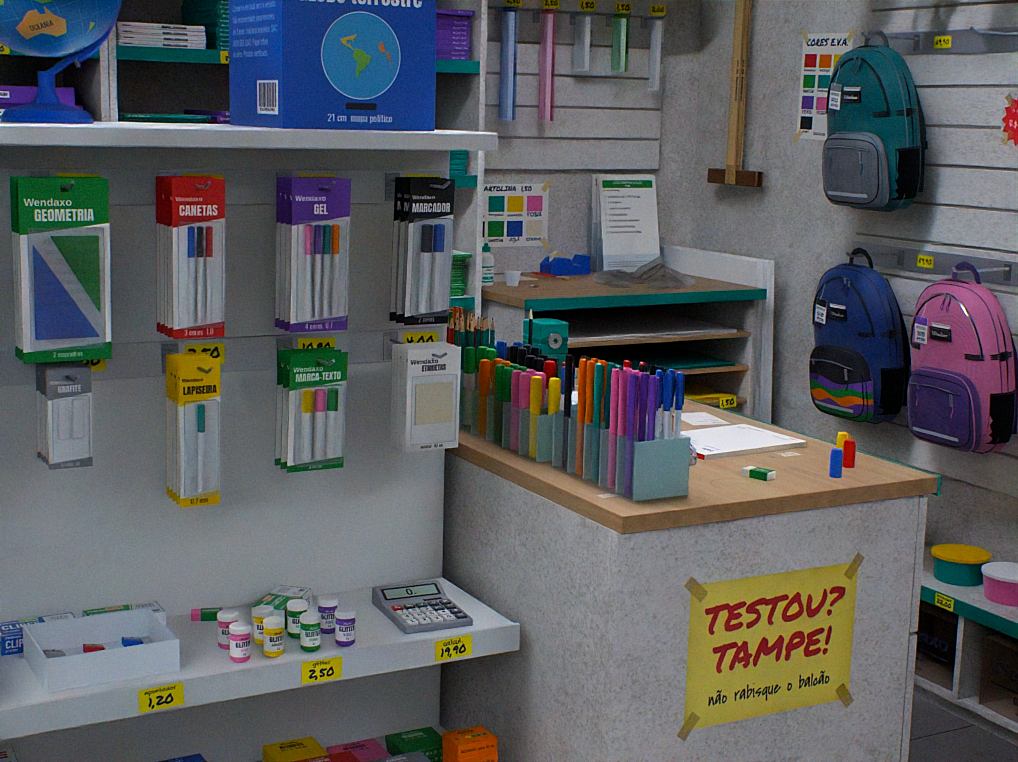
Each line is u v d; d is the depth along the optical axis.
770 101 4.484
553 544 2.117
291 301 2.042
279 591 2.209
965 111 3.783
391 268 2.260
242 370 2.168
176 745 2.225
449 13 3.907
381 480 2.313
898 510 2.202
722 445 2.343
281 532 2.248
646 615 2.012
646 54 4.661
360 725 2.370
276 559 2.251
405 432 2.158
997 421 3.566
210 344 2.137
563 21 4.501
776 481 2.160
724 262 4.485
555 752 2.152
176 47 3.614
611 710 2.011
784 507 2.083
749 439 2.391
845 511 2.152
